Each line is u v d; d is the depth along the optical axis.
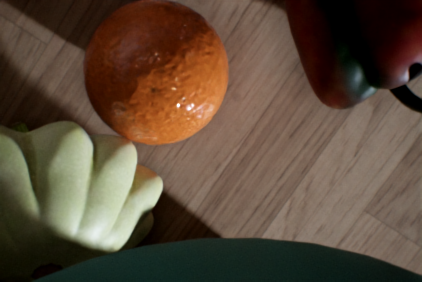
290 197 0.529
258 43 0.506
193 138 0.521
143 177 0.480
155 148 0.522
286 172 0.525
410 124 0.517
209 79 0.446
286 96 0.514
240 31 0.505
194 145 0.522
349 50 0.441
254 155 0.523
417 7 0.434
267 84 0.512
